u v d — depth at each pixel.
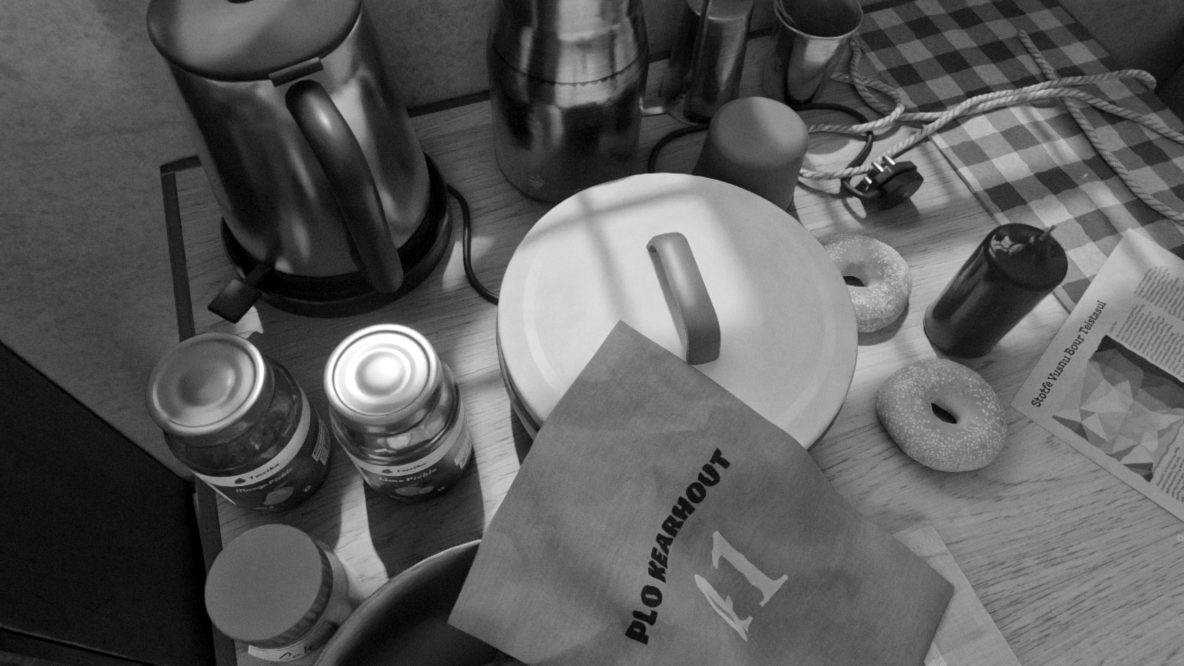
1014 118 0.689
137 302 0.782
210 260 0.589
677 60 0.644
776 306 0.470
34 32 0.523
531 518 0.405
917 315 0.585
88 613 0.760
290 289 0.561
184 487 1.111
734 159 0.566
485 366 0.550
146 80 0.582
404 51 0.641
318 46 0.412
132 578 0.872
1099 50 0.745
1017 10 0.772
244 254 0.577
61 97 0.569
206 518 0.488
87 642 0.743
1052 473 0.523
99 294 0.753
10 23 0.513
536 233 0.503
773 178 0.572
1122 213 0.636
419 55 0.650
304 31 0.414
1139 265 0.608
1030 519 0.506
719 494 0.423
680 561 0.416
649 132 0.674
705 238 0.493
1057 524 0.505
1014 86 0.714
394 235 0.539
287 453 0.437
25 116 0.572
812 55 0.636
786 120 0.584
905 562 0.455
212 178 0.485
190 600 1.013
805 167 0.659
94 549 0.808
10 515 0.682
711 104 0.661
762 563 0.426
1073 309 0.589
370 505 0.496
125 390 0.899
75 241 0.687
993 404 0.521
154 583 0.923
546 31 0.494
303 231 0.498
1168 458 0.530
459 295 0.580
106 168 0.635
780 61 0.658
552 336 0.459
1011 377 0.561
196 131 0.448
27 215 0.646
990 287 0.498
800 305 0.475
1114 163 0.658
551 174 0.595
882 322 0.562
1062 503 0.513
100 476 0.869
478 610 0.394
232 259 0.563
